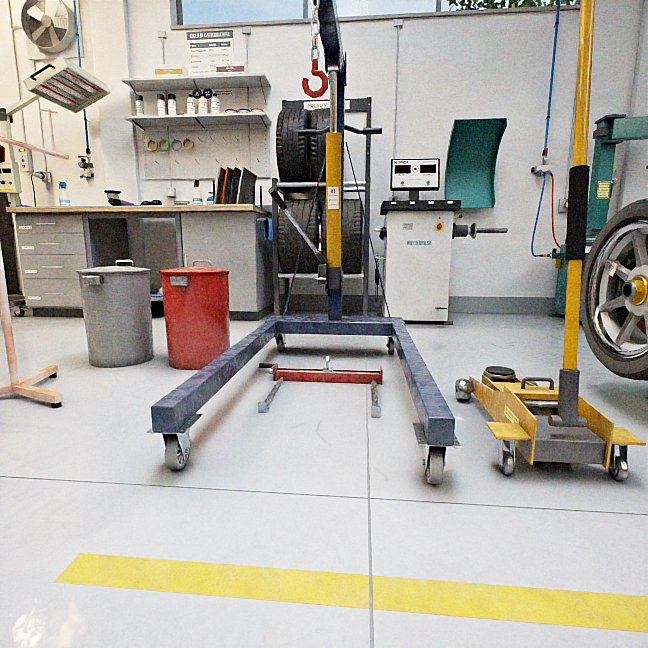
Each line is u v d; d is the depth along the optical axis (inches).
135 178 150.35
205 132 146.73
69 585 27.81
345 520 34.55
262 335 72.86
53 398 58.34
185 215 125.30
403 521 34.43
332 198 75.77
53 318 134.96
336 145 72.93
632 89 132.12
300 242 125.42
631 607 26.17
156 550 31.06
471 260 146.35
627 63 130.97
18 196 145.36
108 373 75.31
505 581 28.22
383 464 43.57
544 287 145.58
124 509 35.95
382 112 140.50
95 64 144.55
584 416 43.32
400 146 141.88
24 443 48.11
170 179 150.73
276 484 39.82
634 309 56.50
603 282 63.43
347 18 135.70
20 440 48.87
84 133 151.57
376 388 65.30
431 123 139.63
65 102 138.63
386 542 31.96
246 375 74.28
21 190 143.04
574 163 38.73
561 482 40.27
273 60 140.90
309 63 139.97
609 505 36.65
